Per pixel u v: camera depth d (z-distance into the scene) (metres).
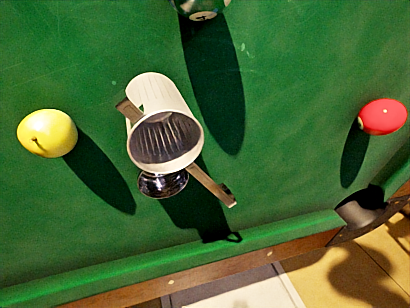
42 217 0.293
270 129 0.314
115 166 0.274
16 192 0.256
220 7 0.154
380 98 0.342
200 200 0.372
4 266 0.332
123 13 0.178
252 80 0.254
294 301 1.475
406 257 1.830
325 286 1.582
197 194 0.359
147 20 0.186
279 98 0.282
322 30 0.240
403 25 0.268
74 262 0.380
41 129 0.178
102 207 0.314
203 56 0.219
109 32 0.184
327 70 0.276
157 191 0.284
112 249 0.389
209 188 0.214
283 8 0.213
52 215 0.295
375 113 0.309
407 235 2.008
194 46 0.211
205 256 0.424
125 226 0.357
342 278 1.639
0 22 0.162
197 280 0.492
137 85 0.193
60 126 0.187
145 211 0.348
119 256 0.410
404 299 1.568
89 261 0.391
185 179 0.276
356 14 0.240
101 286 0.377
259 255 0.508
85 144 0.243
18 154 0.228
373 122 0.312
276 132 0.321
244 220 0.465
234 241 0.438
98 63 0.196
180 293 1.471
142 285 0.422
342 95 0.313
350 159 0.435
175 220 0.388
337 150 0.400
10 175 0.240
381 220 0.611
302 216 0.526
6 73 0.182
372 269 1.718
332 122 0.345
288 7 0.213
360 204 0.618
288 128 0.323
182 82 0.230
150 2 0.179
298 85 0.278
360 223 0.598
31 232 0.304
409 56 0.303
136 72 0.210
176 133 0.220
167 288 0.469
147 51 0.201
